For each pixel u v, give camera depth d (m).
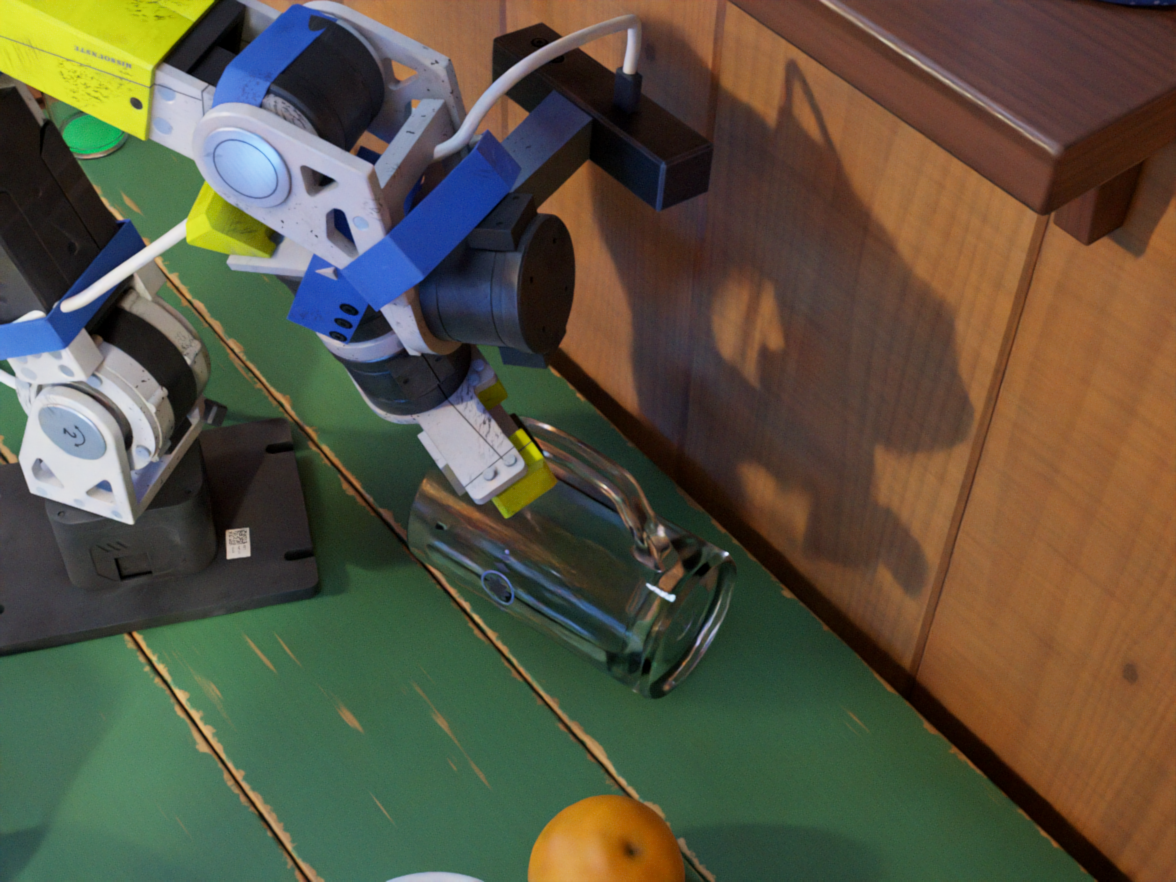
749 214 0.818
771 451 0.902
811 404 0.850
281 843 0.807
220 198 0.672
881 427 0.809
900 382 0.780
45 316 0.757
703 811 0.817
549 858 0.737
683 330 0.920
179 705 0.853
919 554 0.832
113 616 0.877
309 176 0.628
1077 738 0.795
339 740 0.840
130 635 0.891
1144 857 0.795
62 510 0.852
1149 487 0.677
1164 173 0.597
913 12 0.437
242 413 0.990
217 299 1.056
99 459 0.812
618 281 0.954
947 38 0.429
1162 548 0.687
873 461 0.828
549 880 0.734
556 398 1.004
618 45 0.844
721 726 0.850
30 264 0.744
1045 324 0.683
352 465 0.965
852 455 0.840
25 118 0.742
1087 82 0.417
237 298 1.057
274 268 0.672
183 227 0.739
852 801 0.822
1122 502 0.694
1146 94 0.415
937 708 0.885
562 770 0.831
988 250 0.690
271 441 0.963
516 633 0.887
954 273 0.714
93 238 0.779
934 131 0.430
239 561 0.904
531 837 0.806
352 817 0.811
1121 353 0.655
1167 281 0.619
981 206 0.681
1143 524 0.690
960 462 0.771
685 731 0.848
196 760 0.831
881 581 0.872
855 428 0.827
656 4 0.801
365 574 0.911
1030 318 0.689
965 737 0.875
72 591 0.888
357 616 0.892
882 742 0.846
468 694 0.860
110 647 0.875
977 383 0.735
